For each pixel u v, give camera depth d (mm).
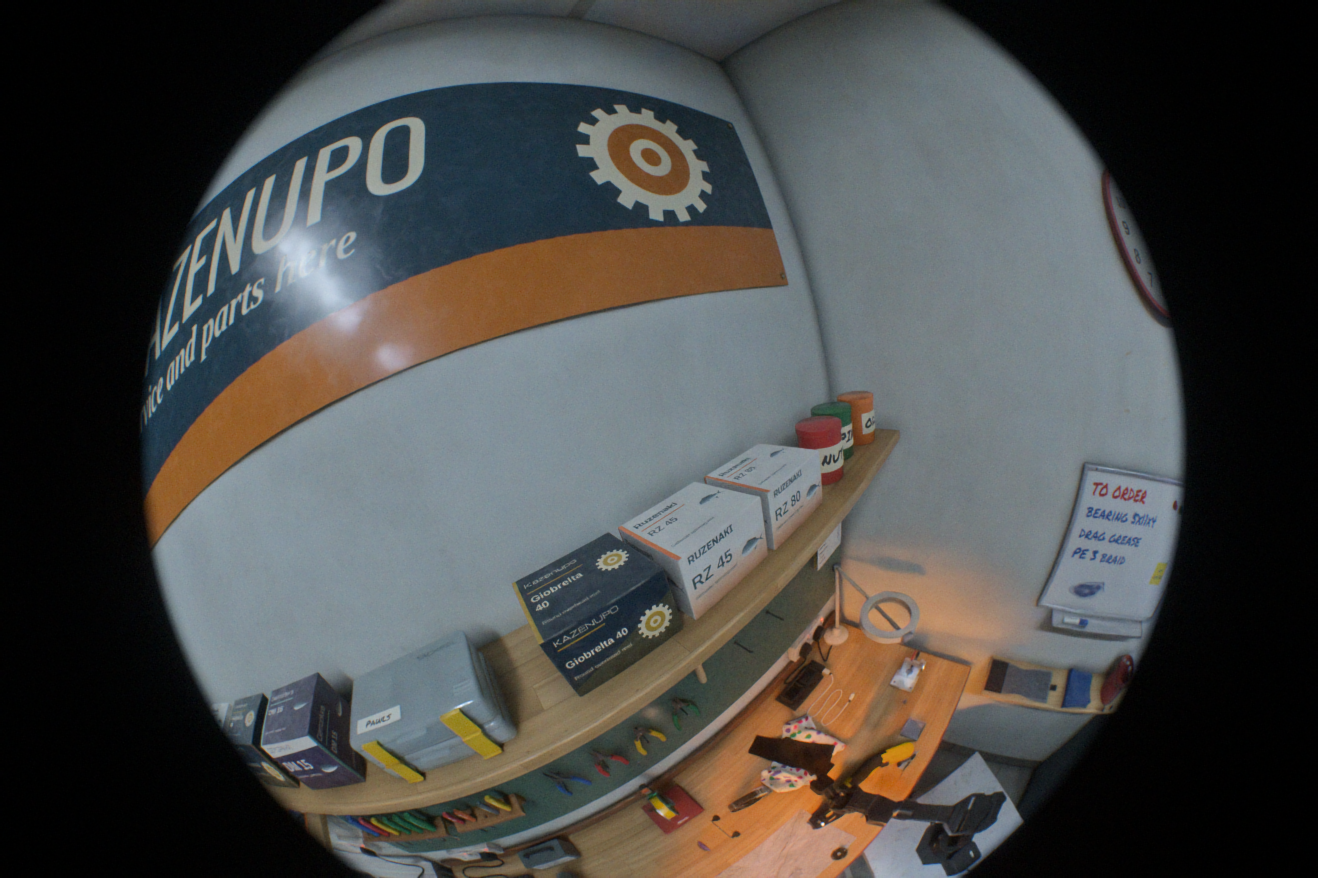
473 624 368
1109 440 190
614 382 471
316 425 233
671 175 479
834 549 874
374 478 288
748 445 657
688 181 502
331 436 248
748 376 640
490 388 369
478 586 373
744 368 631
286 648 166
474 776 171
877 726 593
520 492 404
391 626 293
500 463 386
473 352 351
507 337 374
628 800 554
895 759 434
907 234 499
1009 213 260
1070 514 315
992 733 433
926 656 730
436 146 243
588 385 448
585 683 284
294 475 214
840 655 918
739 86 552
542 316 391
